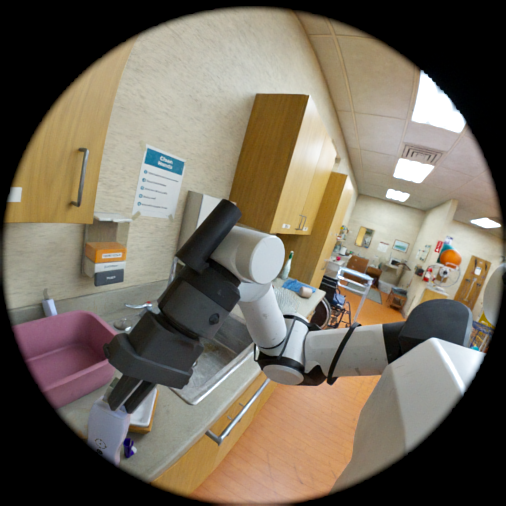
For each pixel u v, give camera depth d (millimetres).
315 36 1362
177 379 265
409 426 143
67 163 350
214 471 1087
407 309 4679
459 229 5888
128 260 897
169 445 458
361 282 7266
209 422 553
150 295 1043
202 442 686
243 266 262
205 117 967
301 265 2094
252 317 358
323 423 1612
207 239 258
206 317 253
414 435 130
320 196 1869
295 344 413
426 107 1722
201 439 665
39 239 585
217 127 1052
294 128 1107
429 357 207
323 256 2171
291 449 1342
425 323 307
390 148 2975
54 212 359
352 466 201
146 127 757
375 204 7029
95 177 403
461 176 2868
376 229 7077
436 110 1686
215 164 1137
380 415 203
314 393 1925
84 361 601
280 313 395
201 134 986
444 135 2049
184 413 555
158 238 994
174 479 595
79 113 331
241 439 1339
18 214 303
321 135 1389
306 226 1817
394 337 335
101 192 709
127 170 761
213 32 799
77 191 383
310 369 385
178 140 896
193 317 246
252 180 1247
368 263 7274
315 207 1852
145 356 230
